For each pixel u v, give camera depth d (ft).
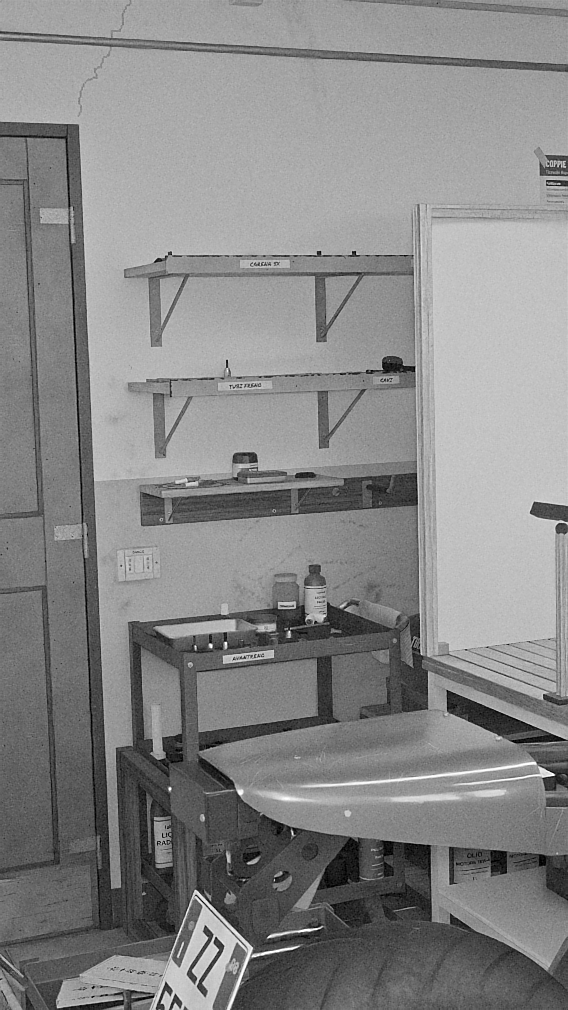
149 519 12.221
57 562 12.019
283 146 12.460
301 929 8.230
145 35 11.896
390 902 12.913
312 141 12.561
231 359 12.450
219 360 12.408
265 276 12.484
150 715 12.455
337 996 5.132
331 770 5.000
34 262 11.717
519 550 11.474
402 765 5.048
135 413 12.156
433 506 11.005
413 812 4.934
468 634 11.351
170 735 12.544
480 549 11.326
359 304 12.879
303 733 5.475
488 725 12.397
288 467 12.752
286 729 12.650
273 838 5.370
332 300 12.773
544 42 13.378
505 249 11.173
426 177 13.026
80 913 12.374
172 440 12.307
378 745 5.281
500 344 11.232
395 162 12.892
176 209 12.135
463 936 5.531
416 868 13.057
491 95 13.210
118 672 12.305
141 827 12.432
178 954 5.356
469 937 5.515
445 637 11.268
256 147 12.364
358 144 12.735
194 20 12.048
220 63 12.170
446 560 11.209
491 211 11.005
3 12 11.431
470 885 11.296
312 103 12.529
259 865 5.358
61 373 11.887
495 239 11.129
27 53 11.533
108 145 11.858
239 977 4.892
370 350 12.963
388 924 5.530
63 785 12.215
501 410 11.290
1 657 11.942
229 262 11.157
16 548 11.872
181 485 11.912
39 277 11.744
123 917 12.393
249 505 12.568
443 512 11.159
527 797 5.068
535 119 13.414
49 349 11.830
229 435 12.506
